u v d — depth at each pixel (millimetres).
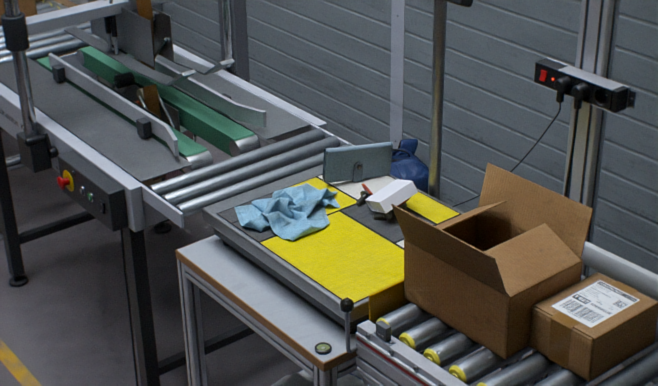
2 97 3484
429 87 3885
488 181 2404
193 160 3054
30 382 3506
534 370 2158
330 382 2409
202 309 3859
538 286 2154
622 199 3320
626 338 2127
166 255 4191
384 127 4169
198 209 2817
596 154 2554
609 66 2457
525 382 2146
